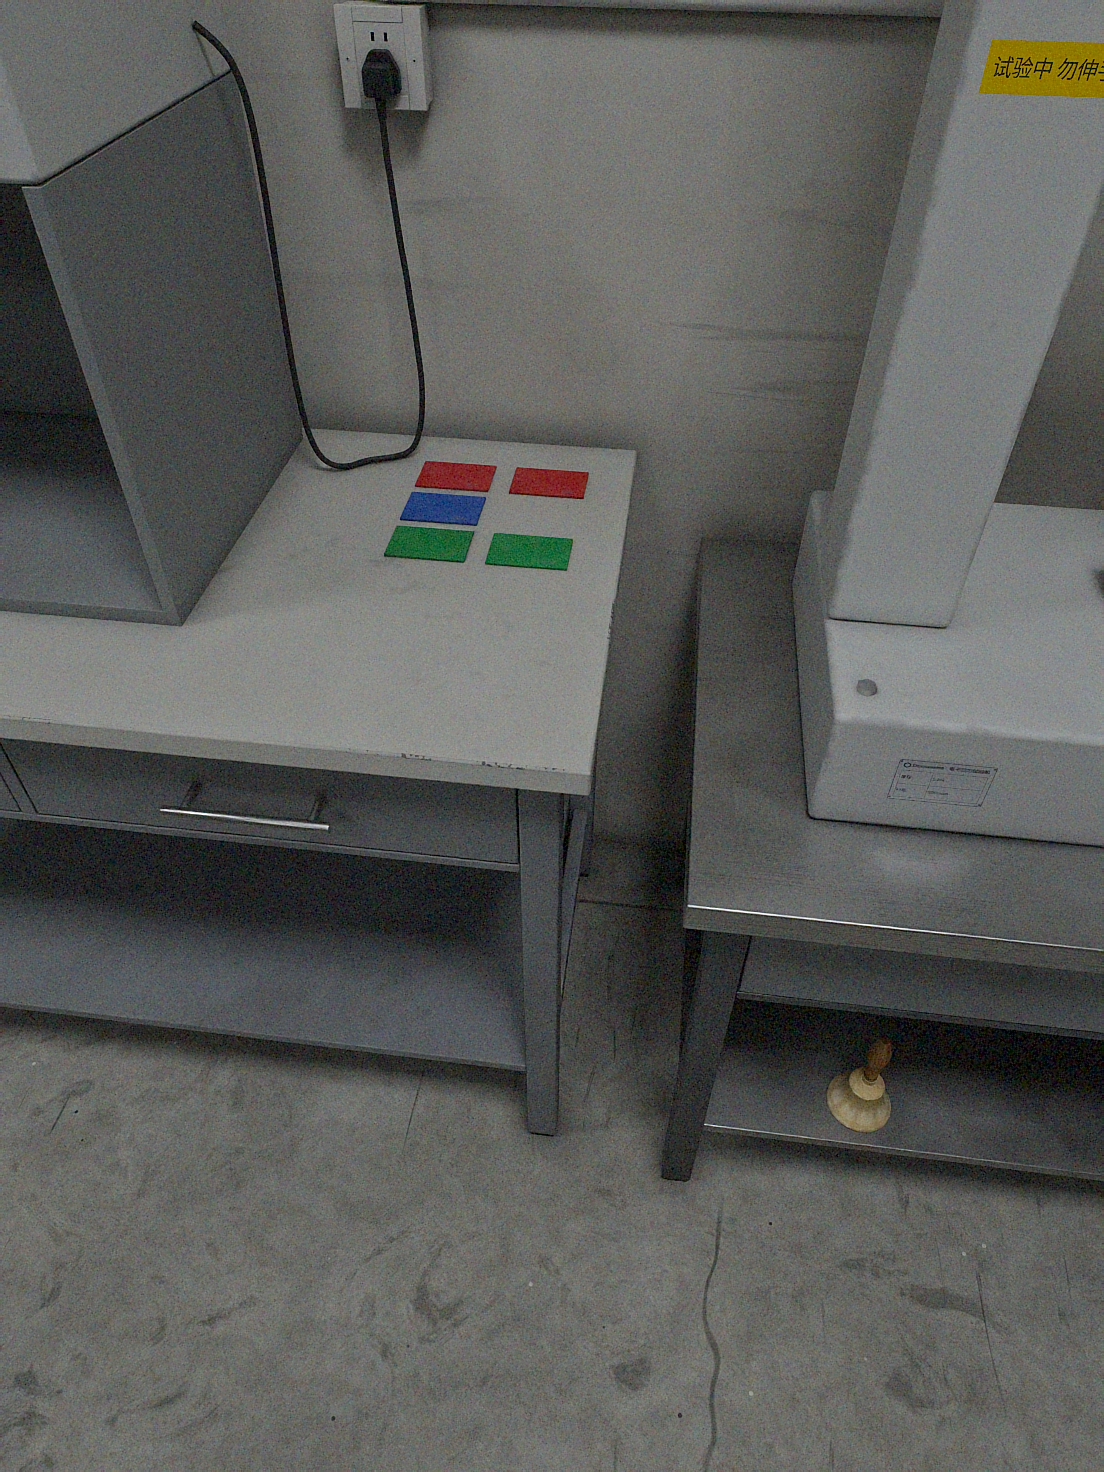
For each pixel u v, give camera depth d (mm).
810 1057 1343
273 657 969
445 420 1297
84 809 1044
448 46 1010
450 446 1273
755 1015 1388
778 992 1044
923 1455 1175
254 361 1115
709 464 1293
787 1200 1384
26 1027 1568
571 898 1525
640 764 1693
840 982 1017
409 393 1278
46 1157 1421
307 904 1495
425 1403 1210
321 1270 1317
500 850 1002
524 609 1027
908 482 870
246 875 1533
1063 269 737
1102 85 657
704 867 939
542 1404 1210
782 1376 1233
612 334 1192
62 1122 1458
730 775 1025
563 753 877
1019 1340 1262
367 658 969
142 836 1588
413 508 1160
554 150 1064
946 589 940
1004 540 1088
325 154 1095
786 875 933
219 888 1515
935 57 739
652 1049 1547
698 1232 1353
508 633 998
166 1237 1345
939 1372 1237
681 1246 1340
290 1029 1347
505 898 1505
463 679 948
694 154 1049
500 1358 1245
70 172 756
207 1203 1377
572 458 1253
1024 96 667
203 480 1020
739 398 1227
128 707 917
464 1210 1372
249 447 1124
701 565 1297
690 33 977
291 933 1458
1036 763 891
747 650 1171
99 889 1513
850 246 1092
